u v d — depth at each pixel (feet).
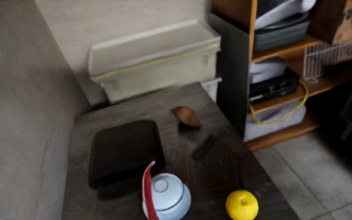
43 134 2.503
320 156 5.372
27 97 2.396
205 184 1.807
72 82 4.179
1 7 2.385
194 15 4.379
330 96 6.407
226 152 2.019
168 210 1.535
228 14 3.788
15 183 1.797
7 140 1.861
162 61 3.550
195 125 2.279
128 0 3.872
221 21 3.922
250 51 3.550
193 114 2.243
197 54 3.685
